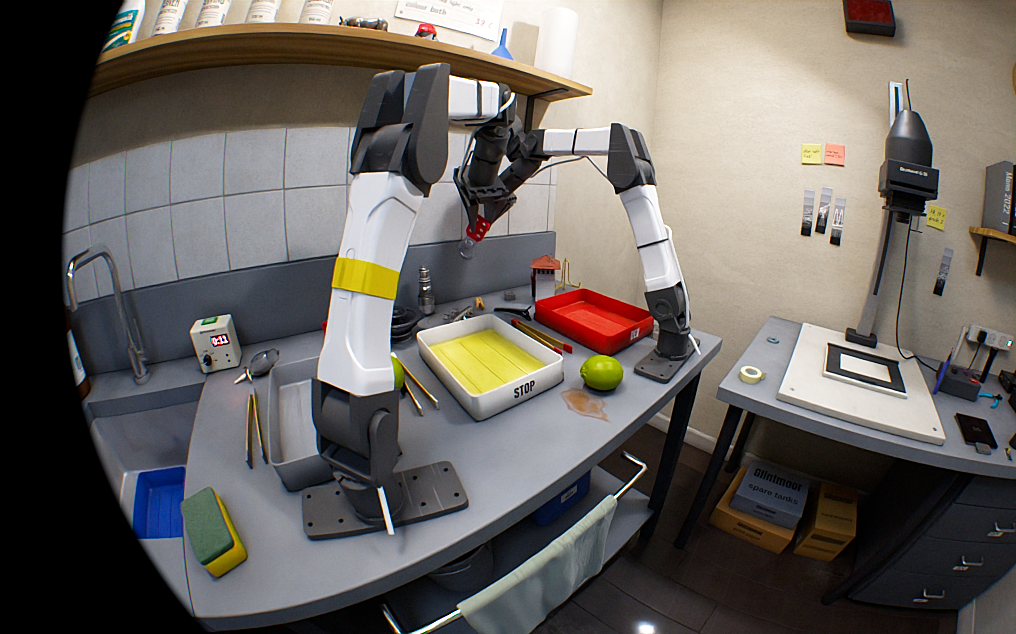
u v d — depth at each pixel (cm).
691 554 83.1
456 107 33.2
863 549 61.0
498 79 69.0
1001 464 22.4
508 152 74.1
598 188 119.9
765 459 121.2
